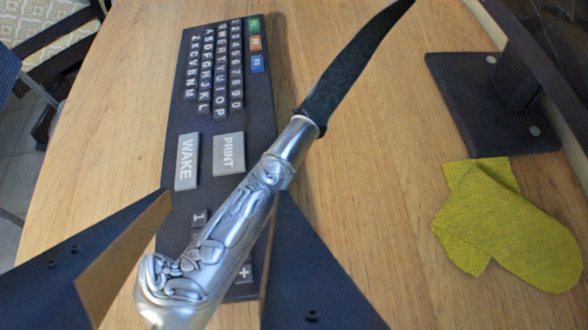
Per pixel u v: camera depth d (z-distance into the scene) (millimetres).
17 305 58
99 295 81
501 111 365
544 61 190
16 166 1254
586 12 146
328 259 86
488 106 370
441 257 290
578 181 327
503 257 278
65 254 81
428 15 503
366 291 277
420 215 314
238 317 267
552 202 315
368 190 331
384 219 313
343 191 331
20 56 900
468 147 346
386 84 412
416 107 390
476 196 307
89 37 1070
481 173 319
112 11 547
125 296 275
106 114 399
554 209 310
